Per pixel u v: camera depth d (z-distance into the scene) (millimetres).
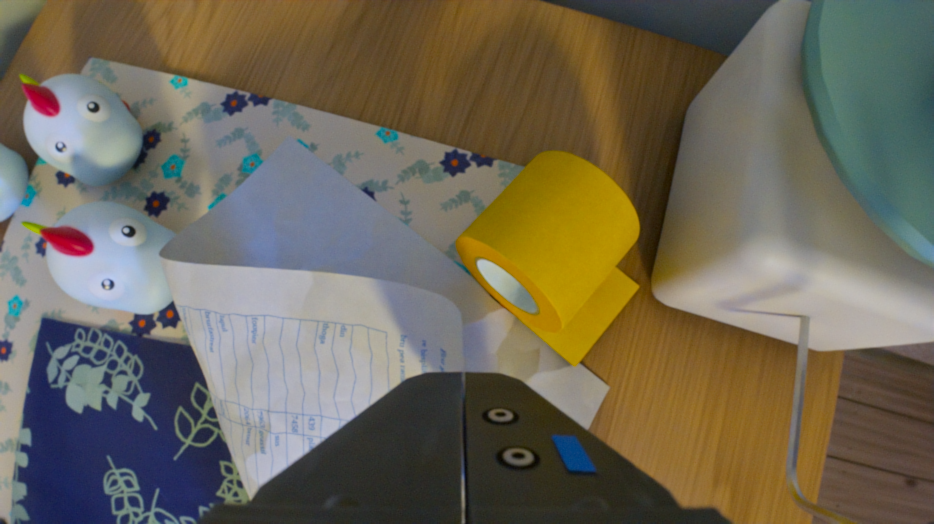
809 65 126
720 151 194
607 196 194
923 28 127
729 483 229
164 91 267
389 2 282
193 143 260
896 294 148
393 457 89
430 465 86
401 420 104
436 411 109
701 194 203
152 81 268
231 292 176
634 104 269
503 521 61
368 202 252
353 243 248
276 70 273
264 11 281
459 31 278
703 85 271
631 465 87
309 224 250
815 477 229
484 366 227
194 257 223
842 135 119
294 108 264
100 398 232
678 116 267
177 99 266
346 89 270
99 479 224
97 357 236
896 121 120
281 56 275
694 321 245
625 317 245
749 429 234
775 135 160
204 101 265
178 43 277
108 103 225
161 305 215
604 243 195
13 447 227
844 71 122
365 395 171
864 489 1063
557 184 195
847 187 124
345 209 252
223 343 181
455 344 138
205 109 264
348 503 65
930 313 149
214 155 259
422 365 156
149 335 240
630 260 251
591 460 89
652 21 304
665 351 242
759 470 230
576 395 231
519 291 228
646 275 250
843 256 149
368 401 171
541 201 193
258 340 177
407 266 244
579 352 237
